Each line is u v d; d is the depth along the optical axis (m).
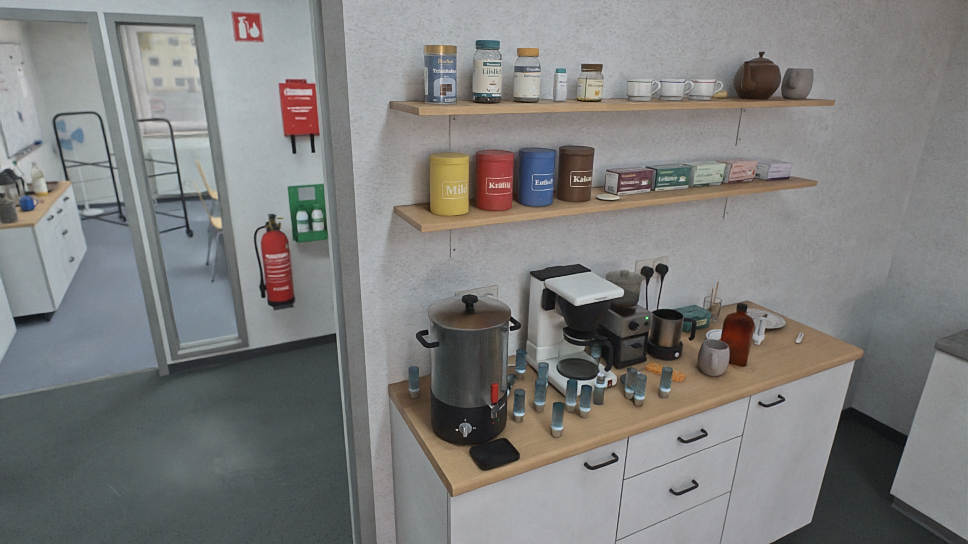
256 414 3.114
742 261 2.340
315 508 2.469
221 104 3.168
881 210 2.690
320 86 1.458
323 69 1.399
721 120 2.036
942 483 2.284
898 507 2.512
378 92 1.459
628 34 1.745
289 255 3.472
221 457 2.774
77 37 6.666
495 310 1.435
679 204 2.073
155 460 2.744
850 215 2.587
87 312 4.312
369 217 1.554
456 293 1.747
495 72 1.430
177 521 2.386
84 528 2.342
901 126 2.548
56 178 6.715
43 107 6.630
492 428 1.477
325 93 1.417
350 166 1.474
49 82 6.680
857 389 3.130
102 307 4.403
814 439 2.100
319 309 3.810
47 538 2.290
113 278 4.981
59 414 3.082
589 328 1.669
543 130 1.716
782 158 2.251
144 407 3.158
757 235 2.331
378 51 1.427
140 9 2.872
